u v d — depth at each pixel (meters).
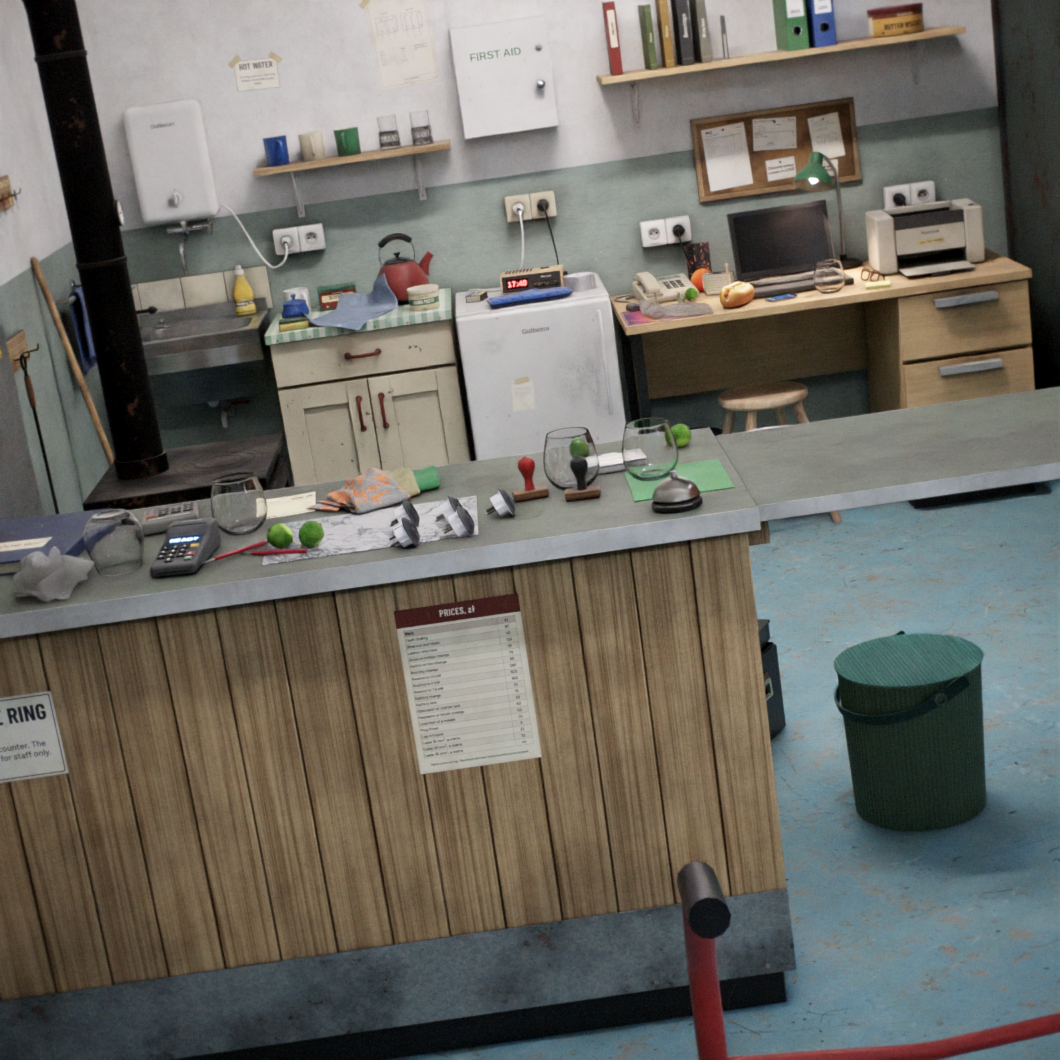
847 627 5.349
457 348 6.742
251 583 3.148
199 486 4.689
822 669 5.064
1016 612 5.279
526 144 6.563
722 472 3.390
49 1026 3.400
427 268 6.501
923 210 6.471
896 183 6.650
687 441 3.603
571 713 3.286
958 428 3.508
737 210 6.653
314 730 3.275
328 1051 3.471
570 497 3.342
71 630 3.210
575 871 3.366
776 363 6.740
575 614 3.239
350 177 6.569
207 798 3.301
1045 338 6.471
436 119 6.528
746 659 3.271
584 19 6.460
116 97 6.466
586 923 3.389
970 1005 3.388
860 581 5.719
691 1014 3.481
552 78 6.379
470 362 6.189
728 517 3.151
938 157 6.632
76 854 3.317
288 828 3.320
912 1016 3.379
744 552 3.220
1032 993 3.398
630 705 3.285
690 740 3.309
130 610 3.152
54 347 6.016
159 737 3.266
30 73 6.227
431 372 6.275
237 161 6.539
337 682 3.254
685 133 6.575
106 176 4.705
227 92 6.476
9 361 5.325
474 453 6.847
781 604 5.615
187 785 3.293
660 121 6.561
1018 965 3.495
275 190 6.570
